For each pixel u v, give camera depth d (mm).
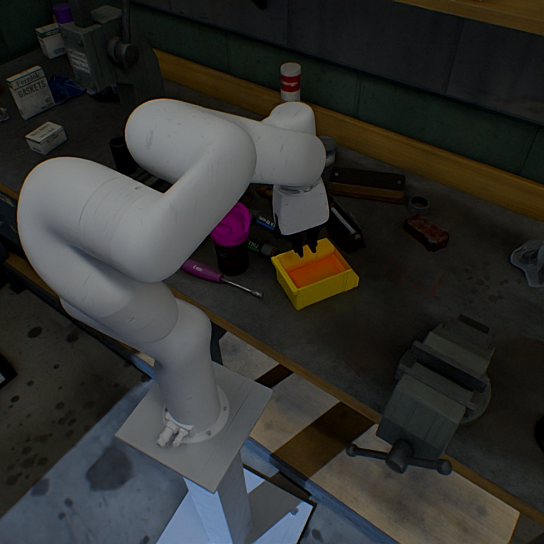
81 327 2138
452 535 1398
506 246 1169
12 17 1827
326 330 1018
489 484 824
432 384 765
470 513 1436
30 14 1875
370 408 908
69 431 1823
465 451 848
